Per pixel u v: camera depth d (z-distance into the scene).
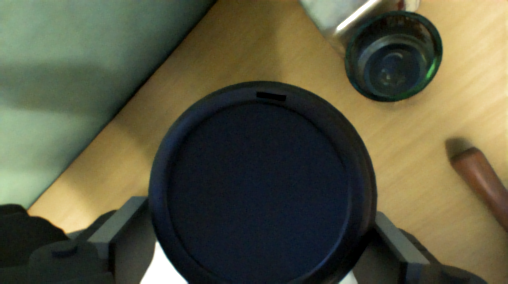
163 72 0.355
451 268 0.084
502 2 0.259
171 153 0.104
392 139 0.284
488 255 0.265
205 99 0.103
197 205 0.105
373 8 0.217
